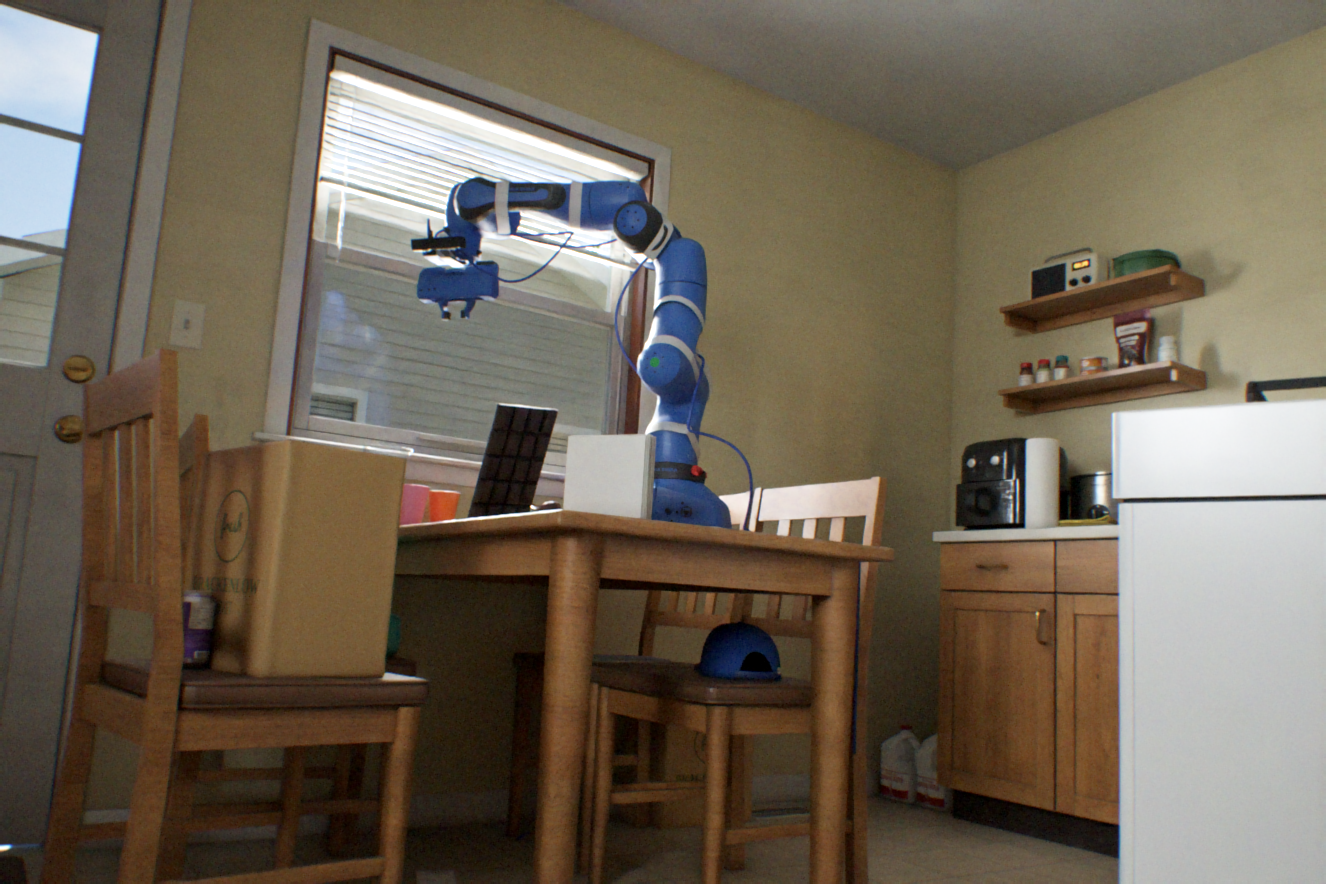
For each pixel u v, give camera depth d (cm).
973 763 314.9
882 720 365.5
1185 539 108.5
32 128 233.0
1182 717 106.1
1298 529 102.4
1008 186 392.8
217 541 168.9
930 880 244.2
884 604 371.1
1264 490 104.3
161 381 140.9
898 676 371.9
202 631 160.8
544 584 284.3
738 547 187.9
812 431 358.7
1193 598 107.2
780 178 360.2
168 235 246.5
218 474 172.6
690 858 251.4
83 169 237.3
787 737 340.5
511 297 304.4
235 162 256.7
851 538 364.8
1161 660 108.1
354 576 163.0
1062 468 332.0
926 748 345.1
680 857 251.8
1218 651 105.1
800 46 331.1
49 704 224.6
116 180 241.1
